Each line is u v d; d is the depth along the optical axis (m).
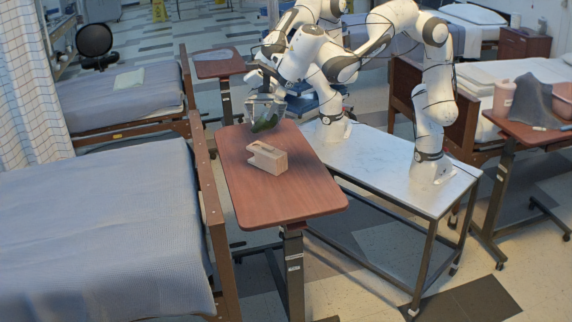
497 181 1.980
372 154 1.902
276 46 1.438
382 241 2.353
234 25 7.591
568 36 3.373
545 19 3.529
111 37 4.076
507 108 1.808
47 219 1.492
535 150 3.118
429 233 1.548
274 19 2.867
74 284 1.227
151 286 1.304
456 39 3.853
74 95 2.877
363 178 1.737
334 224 2.514
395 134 3.465
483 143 2.169
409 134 3.453
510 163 1.871
